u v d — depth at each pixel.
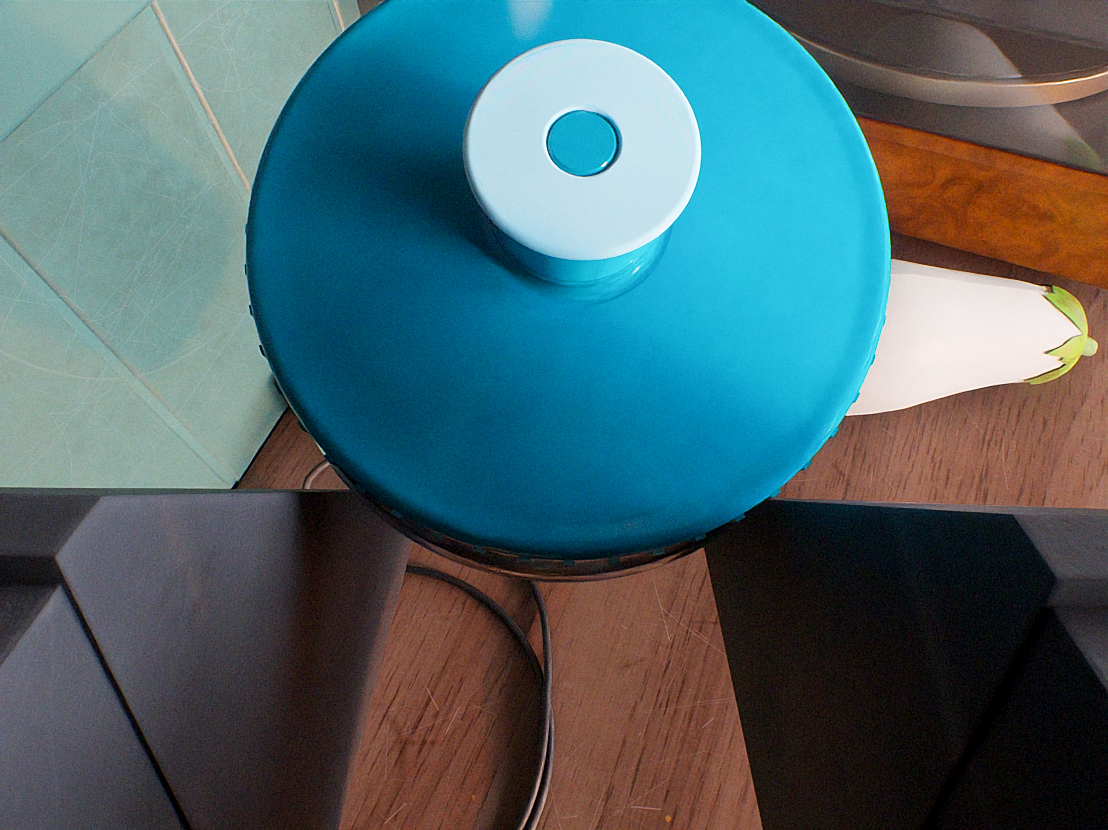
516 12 0.081
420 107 0.078
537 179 0.062
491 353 0.074
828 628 0.072
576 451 0.074
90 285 0.269
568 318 0.074
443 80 0.079
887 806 0.058
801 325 0.077
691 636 0.341
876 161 0.398
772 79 0.081
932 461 0.377
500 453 0.074
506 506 0.074
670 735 0.321
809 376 0.076
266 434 0.403
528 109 0.063
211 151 0.302
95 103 0.247
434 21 0.082
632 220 0.061
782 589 0.087
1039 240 0.396
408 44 0.081
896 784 0.056
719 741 0.319
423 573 0.359
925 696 0.052
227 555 0.060
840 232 0.079
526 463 0.074
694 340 0.074
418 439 0.074
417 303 0.075
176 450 0.341
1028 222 0.390
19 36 0.208
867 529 0.063
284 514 0.073
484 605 0.353
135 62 0.256
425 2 0.083
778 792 0.086
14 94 0.213
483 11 0.081
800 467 0.076
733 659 0.111
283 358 0.076
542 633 0.341
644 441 0.074
